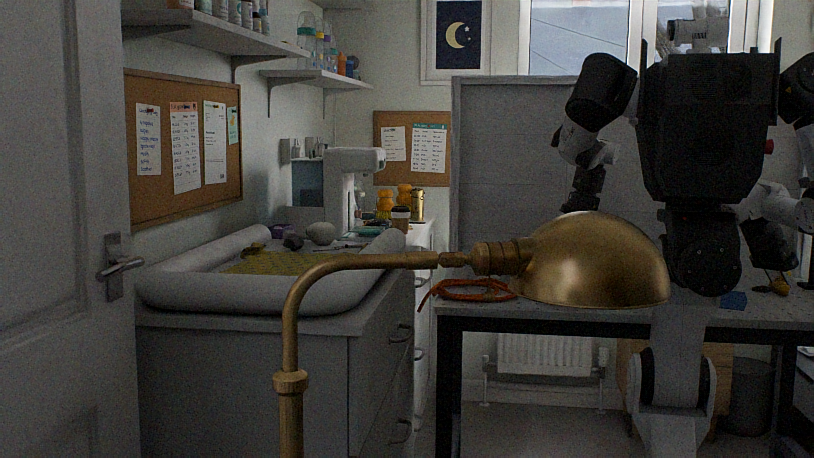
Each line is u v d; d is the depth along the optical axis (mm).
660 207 2444
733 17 3078
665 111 1468
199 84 1792
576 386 3229
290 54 1983
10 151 932
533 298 743
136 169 1498
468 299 2027
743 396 2905
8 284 936
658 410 1822
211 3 1470
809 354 2576
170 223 1687
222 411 1380
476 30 3074
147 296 1380
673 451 1757
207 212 1895
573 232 742
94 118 1103
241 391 1369
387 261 745
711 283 1449
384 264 745
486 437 2913
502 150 2487
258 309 1345
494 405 3245
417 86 3151
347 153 2233
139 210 1515
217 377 1372
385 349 1641
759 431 2937
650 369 1769
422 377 2988
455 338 2545
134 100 1482
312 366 1342
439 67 3117
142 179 1524
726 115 1449
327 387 1343
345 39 3167
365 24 3146
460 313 1964
